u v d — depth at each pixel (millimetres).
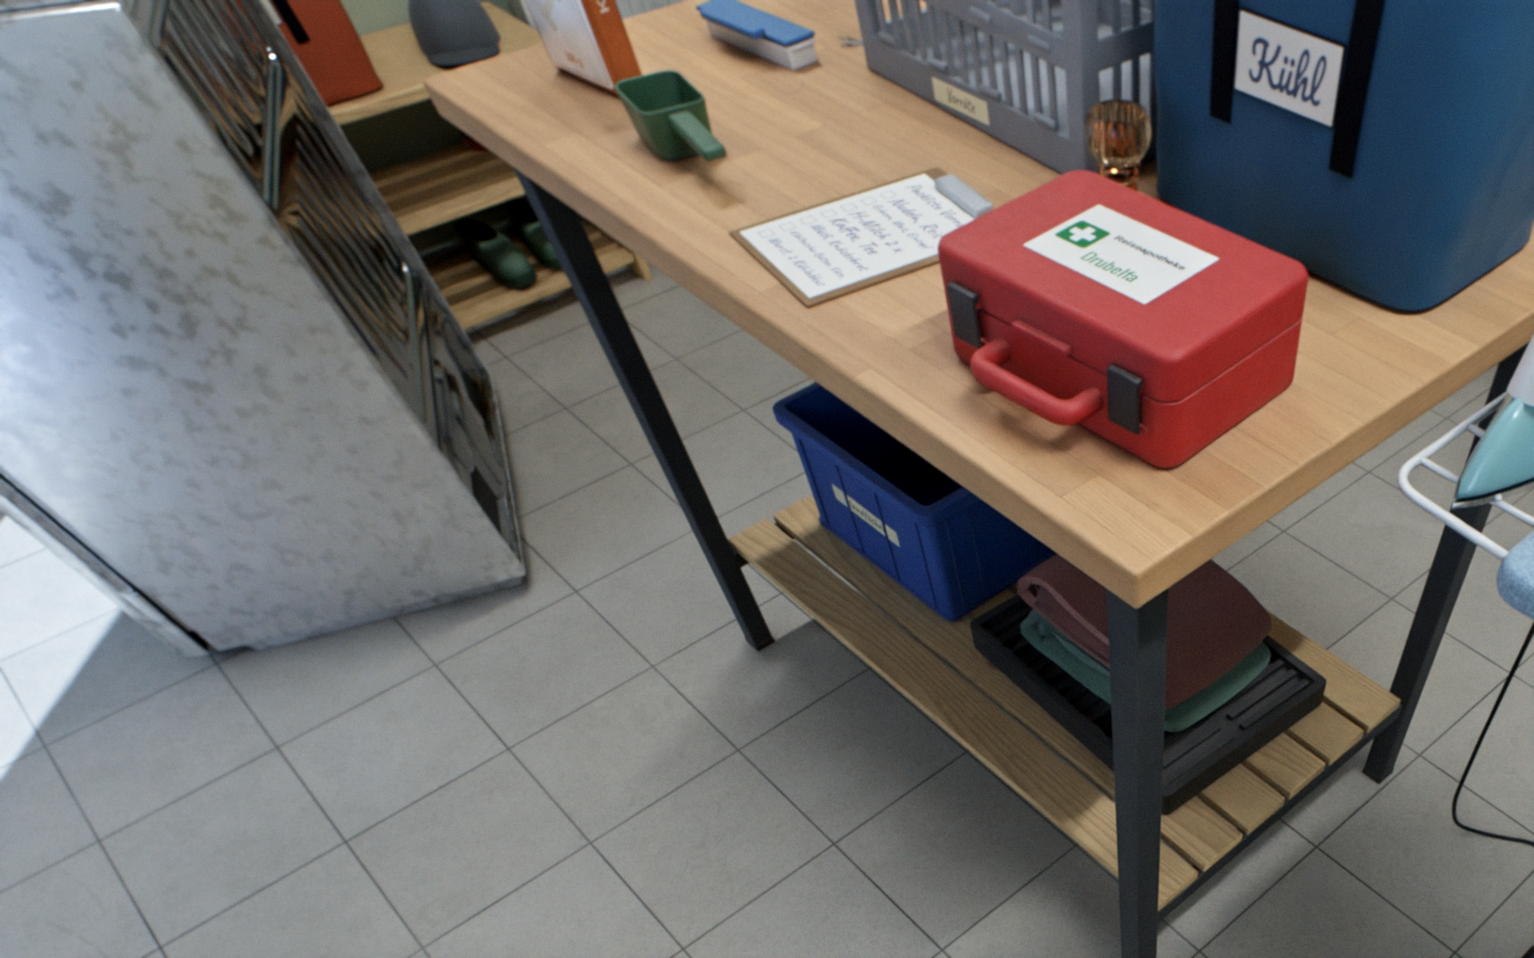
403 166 2207
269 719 1719
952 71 1000
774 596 1891
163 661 1785
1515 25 685
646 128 949
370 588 1761
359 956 1486
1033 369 754
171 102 1191
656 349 2307
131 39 1139
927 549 1436
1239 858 1597
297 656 1796
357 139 2155
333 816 1616
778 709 1746
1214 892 1564
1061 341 712
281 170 1427
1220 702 1391
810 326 833
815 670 1795
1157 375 674
